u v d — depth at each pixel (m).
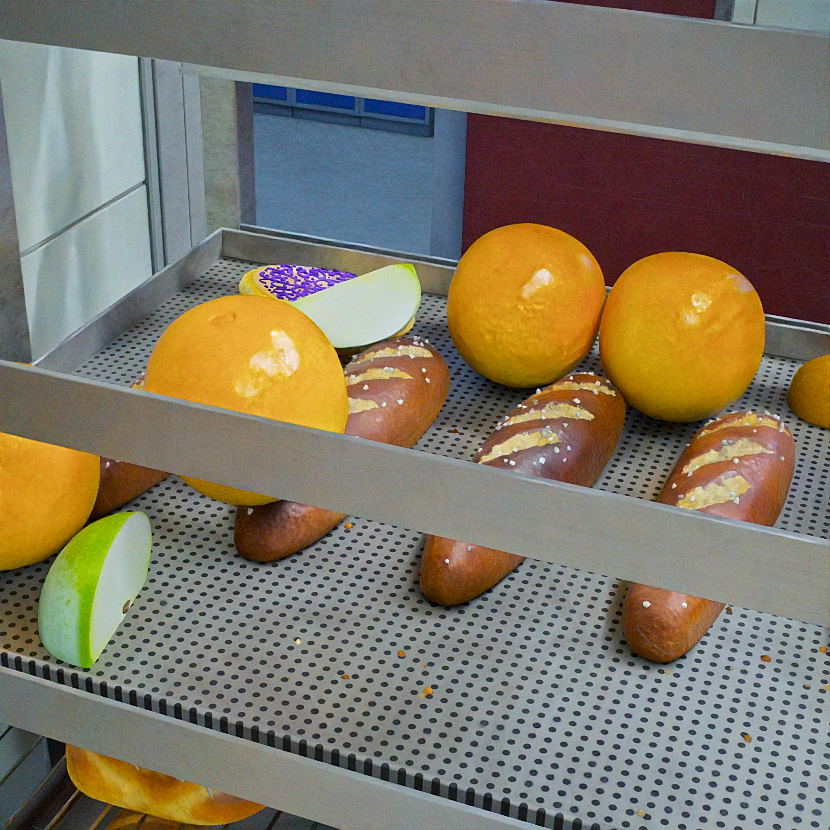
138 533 0.556
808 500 0.639
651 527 0.366
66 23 0.362
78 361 0.735
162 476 0.634
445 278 0.821
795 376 0.717
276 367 0.527
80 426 0.424
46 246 0.854
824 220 1.813
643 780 0.478
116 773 0.615
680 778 0.480
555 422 0.618
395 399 0.644
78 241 0.886
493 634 0.547
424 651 0.537
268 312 0.542
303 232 4.624
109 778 0.617
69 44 0.365
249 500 0.550
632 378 0.667
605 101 0.320
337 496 0.400
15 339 0.703
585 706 0.511
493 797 0.444
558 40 0.317
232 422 0.402
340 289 0.693
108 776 0.617
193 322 0.541
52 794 0.798
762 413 0.644
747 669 0.532
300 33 0.339
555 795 0.471
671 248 1.890
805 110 0.304
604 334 0.681
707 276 0.657
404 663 0.530
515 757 0.487
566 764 0.484
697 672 0.530
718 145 0.706
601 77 0.317
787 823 0.462
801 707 0.513
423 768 0.481
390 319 0.689
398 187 5.025
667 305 0.651
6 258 0.682
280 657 0.531
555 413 0.628
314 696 0.512
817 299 1.865
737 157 1.807
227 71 0.795
